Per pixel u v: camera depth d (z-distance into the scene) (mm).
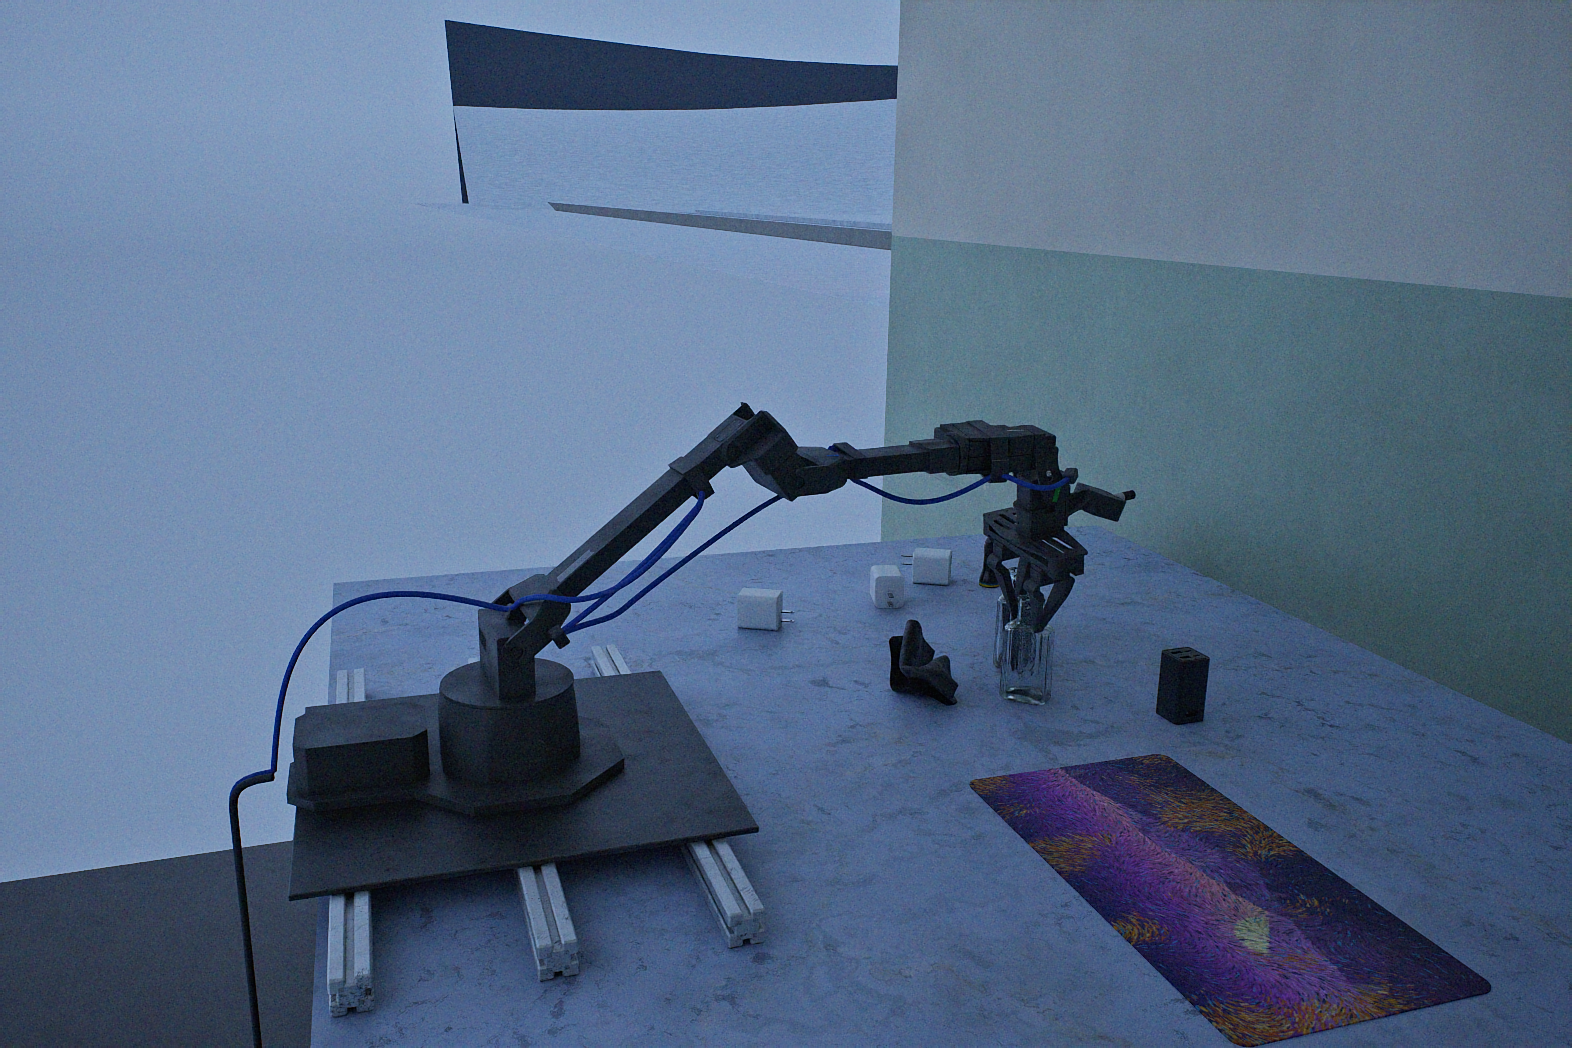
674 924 1004
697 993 918
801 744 1333
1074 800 1216
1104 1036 878
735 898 996
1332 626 1851
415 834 1064
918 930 1001
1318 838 1154
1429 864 1112
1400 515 1718
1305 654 1618
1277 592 1955
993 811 1195
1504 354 1548
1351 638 1818
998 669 1551
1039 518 1379
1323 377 1833
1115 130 2264
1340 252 1785
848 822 1170
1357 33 1728
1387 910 1036
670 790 1148
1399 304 1694
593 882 1063
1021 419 2644
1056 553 1344
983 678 1522
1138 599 1828
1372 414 1751
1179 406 2149
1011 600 1451
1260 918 1022
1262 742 1355
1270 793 1240
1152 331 2204
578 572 1164
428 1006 899
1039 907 1036
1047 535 1389
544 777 1150
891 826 1164
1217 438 2062
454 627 1669
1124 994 925
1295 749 1339
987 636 1666
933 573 1872
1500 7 1519
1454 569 1641
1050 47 2442
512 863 1022
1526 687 1552
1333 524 1835
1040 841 1138
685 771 1186
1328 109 1787
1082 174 2371
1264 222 1924
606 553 1170
